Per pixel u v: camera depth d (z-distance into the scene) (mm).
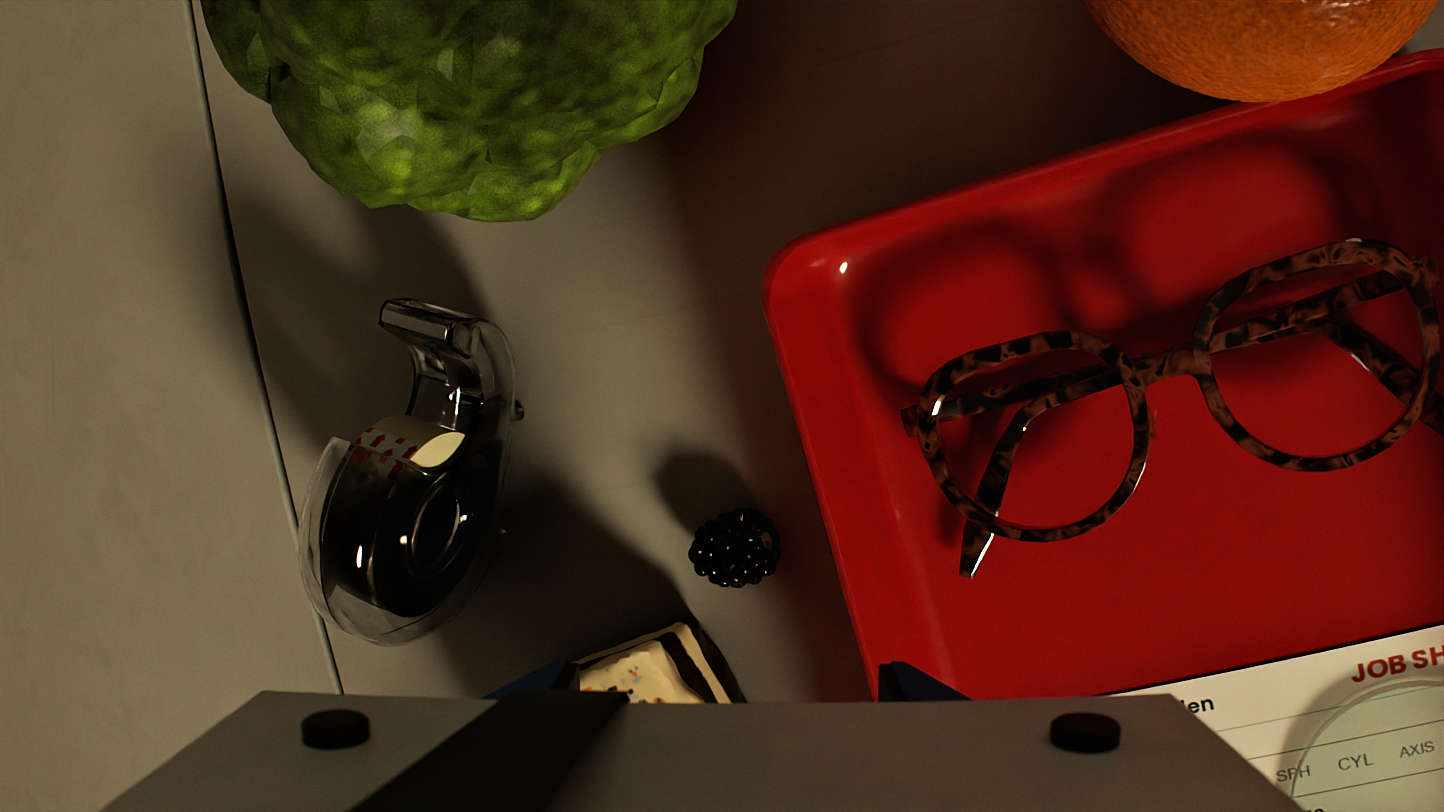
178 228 401
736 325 327
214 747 93
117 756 464
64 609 462
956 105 295
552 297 347
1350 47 187
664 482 343
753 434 330
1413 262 235
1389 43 190
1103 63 279
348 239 372
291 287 384
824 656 332
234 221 390
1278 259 245
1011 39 287
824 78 306
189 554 424
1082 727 95
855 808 83
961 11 290
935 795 85
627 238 335
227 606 420
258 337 393
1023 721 102
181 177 397
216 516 415
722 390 331
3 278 445
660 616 350
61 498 450
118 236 414
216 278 397
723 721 104
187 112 391
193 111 390
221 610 422
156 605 437
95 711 465
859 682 330
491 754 79
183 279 403
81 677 465
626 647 334
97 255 420
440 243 359
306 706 105
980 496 294
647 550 348
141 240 409
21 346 446
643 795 86
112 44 402
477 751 80
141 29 395
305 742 94
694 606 345
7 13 423
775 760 94
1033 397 289
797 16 306
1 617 482
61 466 447
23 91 425
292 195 378
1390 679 268
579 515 355
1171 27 196
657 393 339
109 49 403
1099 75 280
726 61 315
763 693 342
